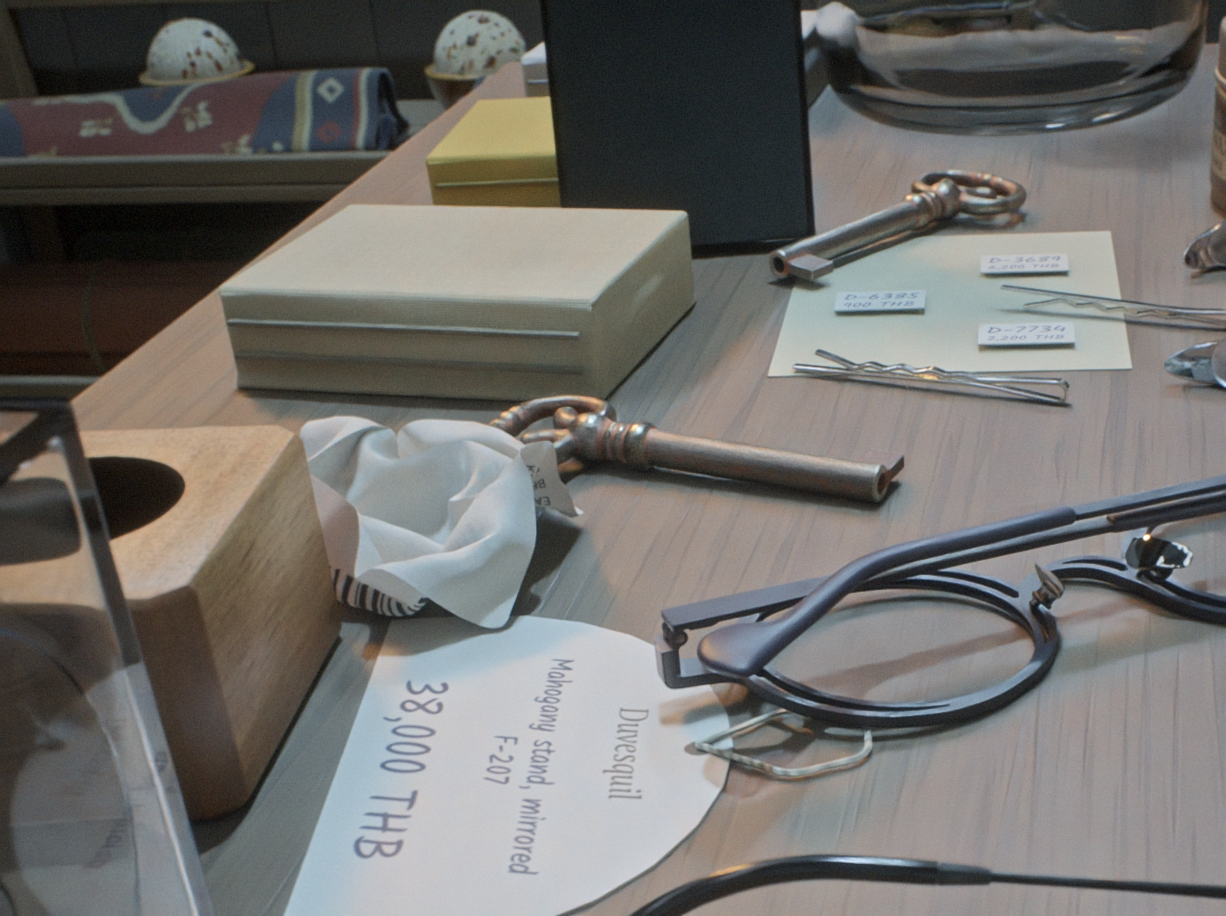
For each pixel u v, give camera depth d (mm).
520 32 2567
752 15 444
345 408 389
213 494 266
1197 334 396
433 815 255
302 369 396
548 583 314
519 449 335
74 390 2464
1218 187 467
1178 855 238
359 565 294
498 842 249
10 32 2624
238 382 402
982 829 245
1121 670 278
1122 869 236
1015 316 411
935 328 408
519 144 479
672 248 415
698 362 400
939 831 246
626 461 349
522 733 272
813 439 360
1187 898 230
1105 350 390
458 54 2379
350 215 432
